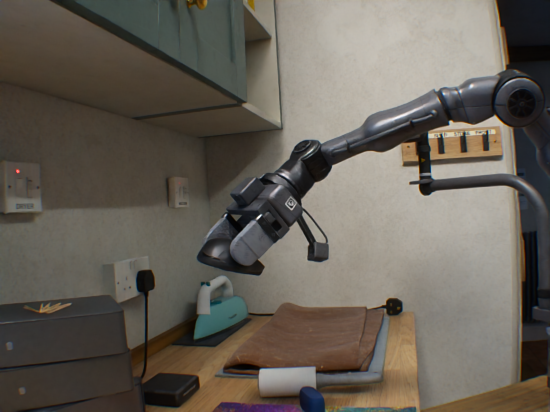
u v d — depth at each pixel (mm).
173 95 952
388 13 1459
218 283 1356
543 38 3513
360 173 1483
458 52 1409
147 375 970
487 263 1393
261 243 600
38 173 784
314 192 1517
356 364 895
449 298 1420
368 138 641
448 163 1420
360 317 1236
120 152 1093
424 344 1437
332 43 1501
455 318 1415
